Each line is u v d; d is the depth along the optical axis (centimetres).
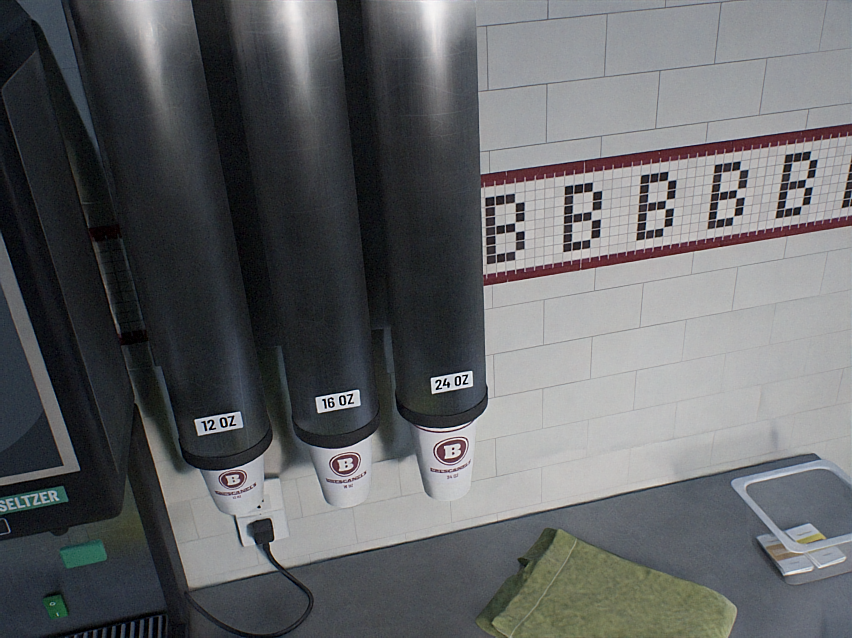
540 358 120.5
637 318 121.5
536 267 112.7
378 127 85.0
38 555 102.5
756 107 110.0
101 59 73.3
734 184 114.4
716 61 105.5
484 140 102.7
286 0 73.8
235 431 93.8
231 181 95.2
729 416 135.6
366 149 97.4
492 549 127.3
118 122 76.0
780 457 143.3
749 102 109.4
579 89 102.7
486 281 111.7
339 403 95.1
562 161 106.7
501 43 97.6
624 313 120.5
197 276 83.9
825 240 123.5
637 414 130.4
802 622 112.2
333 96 80.2
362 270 91.5
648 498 135.5
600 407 127.8
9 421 76.2
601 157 107.8
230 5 75.6
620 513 132.8
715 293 123.0
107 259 97.5
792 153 114.4
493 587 120.6
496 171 105.0
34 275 70.9
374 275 105.4
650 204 112.6
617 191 110.3
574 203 109.6
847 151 116.5
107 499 83.2
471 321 95.0
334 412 95.7
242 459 95.6
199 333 86.8
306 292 88.0
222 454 94.5
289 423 115.0
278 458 117.3
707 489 136.6
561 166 106.5
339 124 81.9
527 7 96.3
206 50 88.0
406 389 99.7
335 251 86.7
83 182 93.1
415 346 95.4
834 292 128.7
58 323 73.6
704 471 140.2
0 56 68.2
